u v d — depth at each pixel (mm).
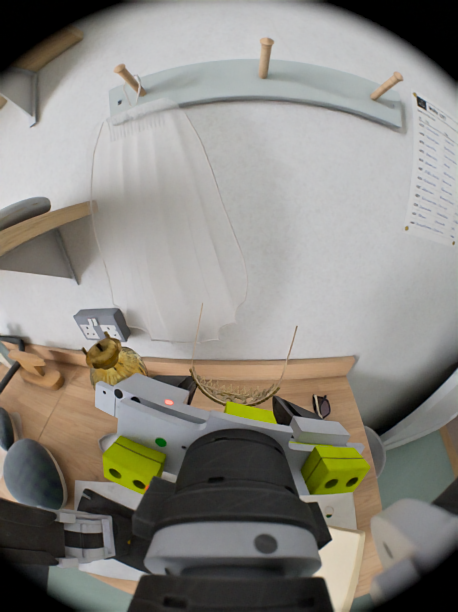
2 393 425
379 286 321
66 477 266
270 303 374
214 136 201
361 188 218
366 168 195
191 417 95
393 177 190
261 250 310
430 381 558
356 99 116
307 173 222
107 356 292
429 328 372
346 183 219
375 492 214
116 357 298
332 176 217
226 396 179
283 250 305
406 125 120
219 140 204
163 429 86
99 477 288
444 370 506
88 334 431
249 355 475
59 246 306
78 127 168
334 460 69
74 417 409
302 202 252
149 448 86
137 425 86
